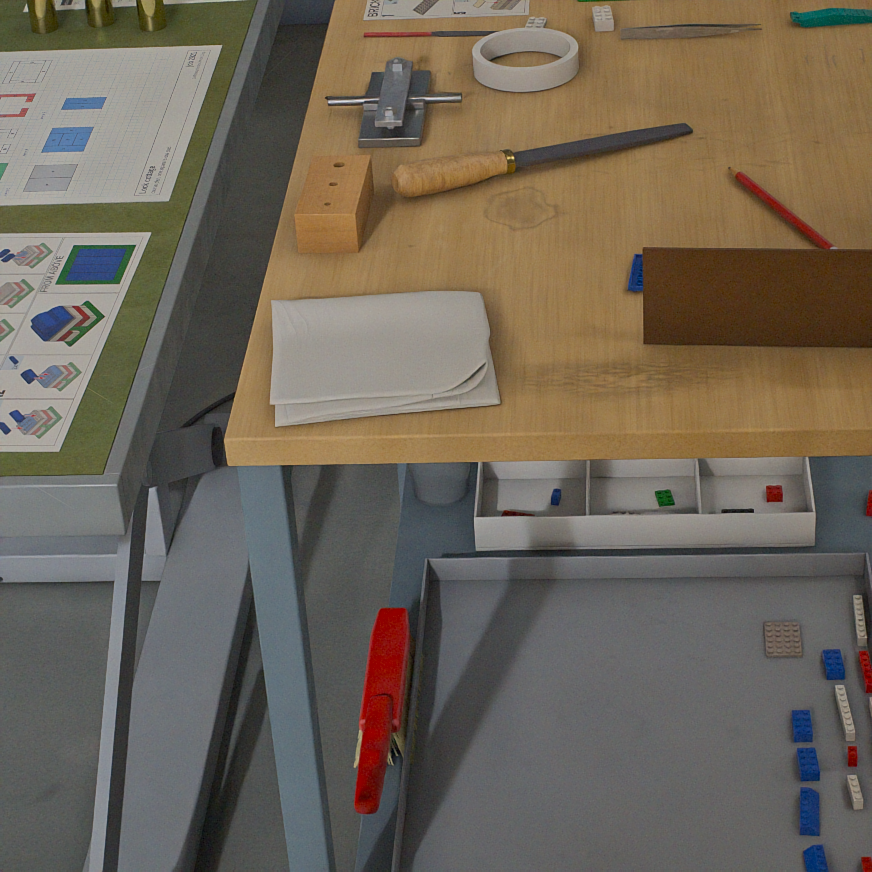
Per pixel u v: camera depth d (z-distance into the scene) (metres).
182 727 2.375
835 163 1.720
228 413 2.891
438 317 1.530
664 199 1.688
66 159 1.806
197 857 2.274
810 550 2.178
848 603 2.098
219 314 3.198
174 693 2.423
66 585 2.675
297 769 1.606
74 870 2.268
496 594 2.142
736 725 1.964
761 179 1.705
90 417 1.478
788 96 1.825
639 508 2.247
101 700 2.491
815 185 1.692
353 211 1.632
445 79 1.893
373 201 1.713
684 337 1.505
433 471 2.331
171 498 2.816
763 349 1.499
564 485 2.288
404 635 2.008
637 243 1.633
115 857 2.007
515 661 2.056
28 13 2.027
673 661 2.043
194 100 1.886
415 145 1.788
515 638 2.084
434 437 1.436
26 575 2.672
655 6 1.997
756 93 1.834
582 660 2.051
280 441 1.445
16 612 2.637
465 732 1.978
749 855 1.829
